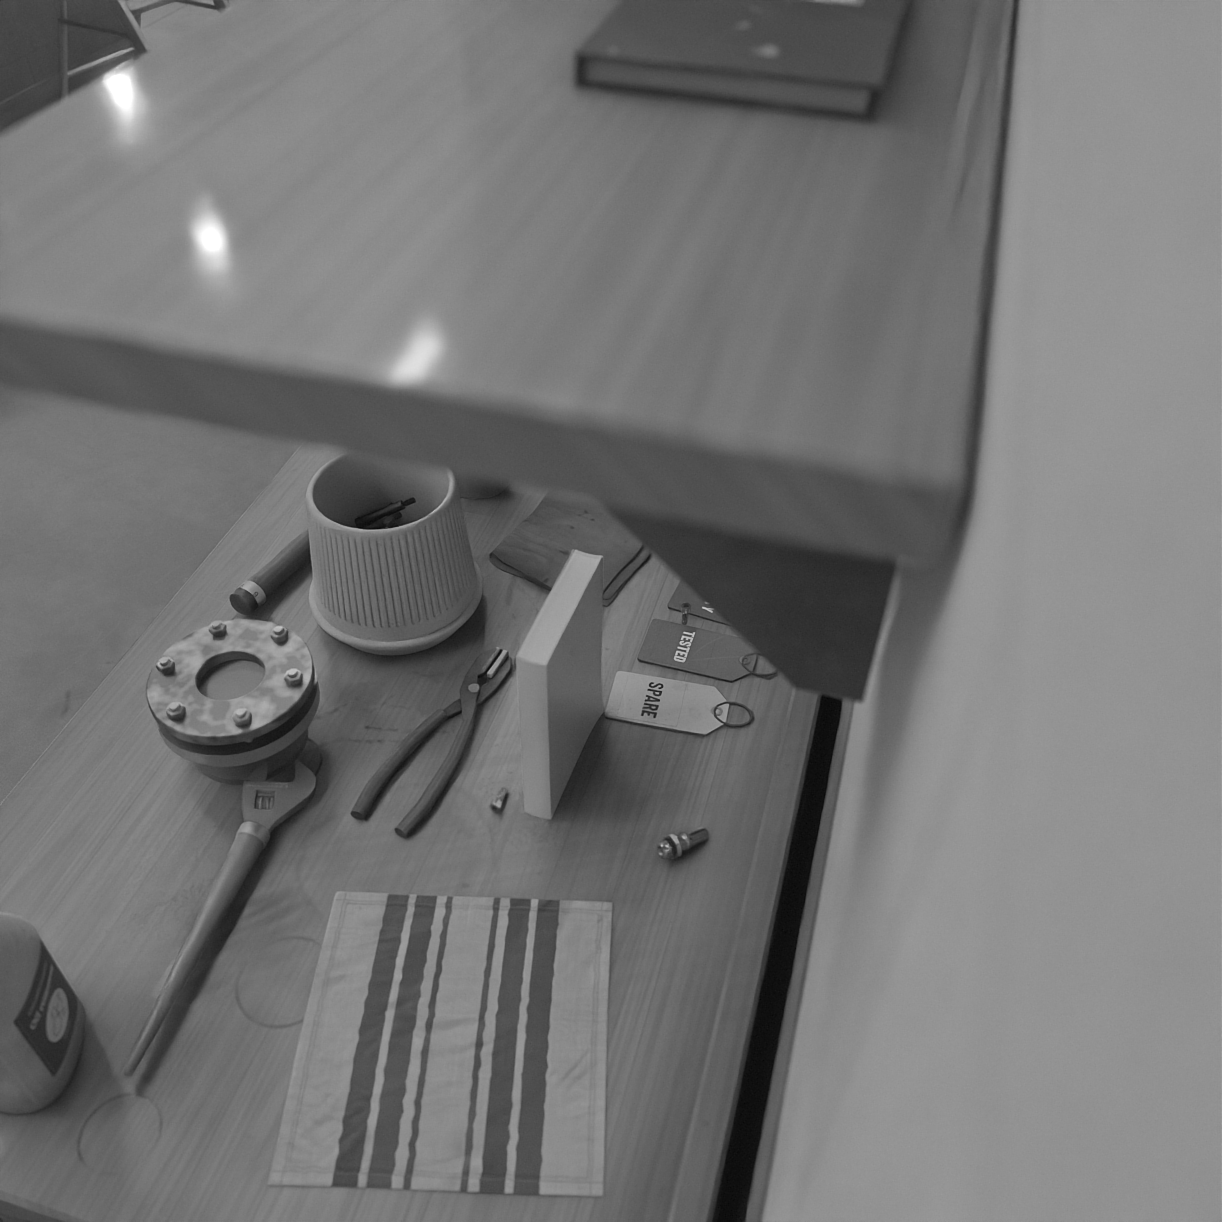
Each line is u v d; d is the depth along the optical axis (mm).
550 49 426
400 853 928
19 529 2601
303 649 974
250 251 304
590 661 960
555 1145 762
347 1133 765
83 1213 726
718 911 895
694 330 279
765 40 402
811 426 250
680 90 392
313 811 957
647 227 319
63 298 284
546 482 266
